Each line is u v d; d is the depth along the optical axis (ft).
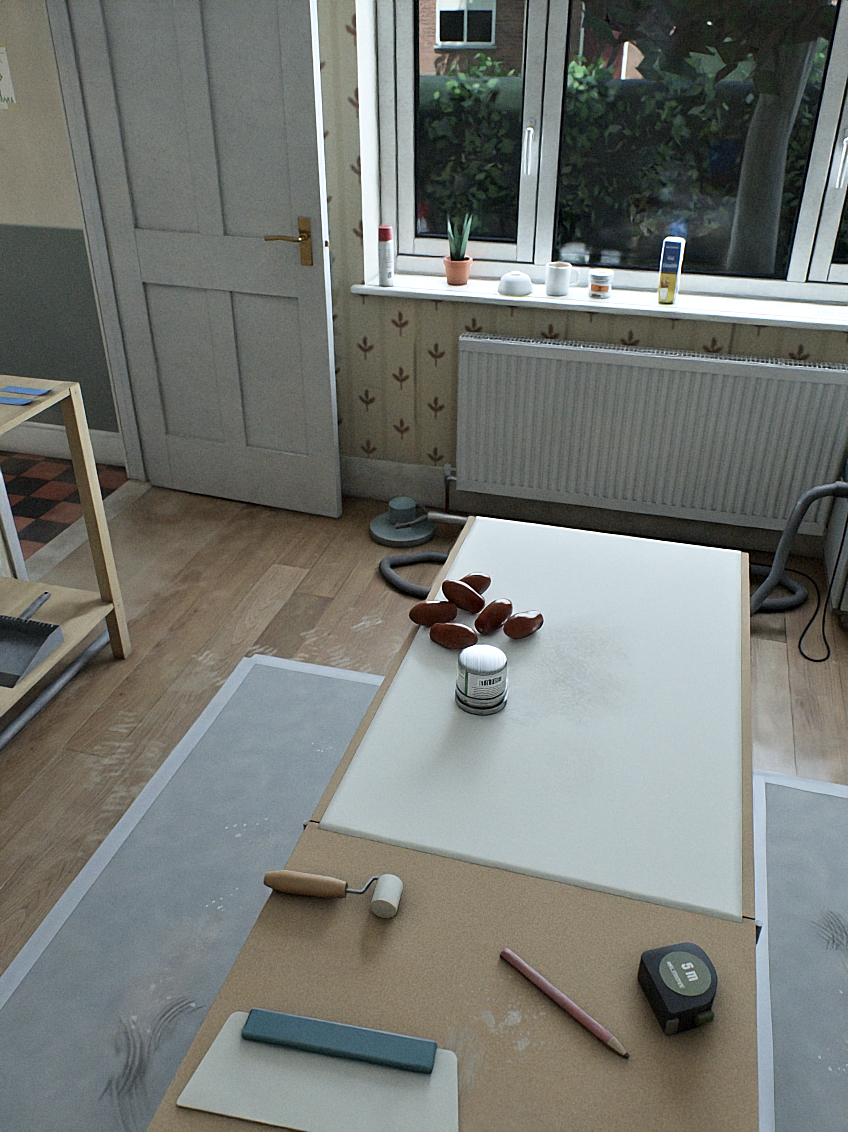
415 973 3.388
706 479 10.348
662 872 3.783
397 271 11.095
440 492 11.671
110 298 11.213
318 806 4.095
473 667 4.528
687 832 3.966
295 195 9.687
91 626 8.445
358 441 11.704
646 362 9.881
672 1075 3.065
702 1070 3.080
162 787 7.564
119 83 9.807
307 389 10.769
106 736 8.115
